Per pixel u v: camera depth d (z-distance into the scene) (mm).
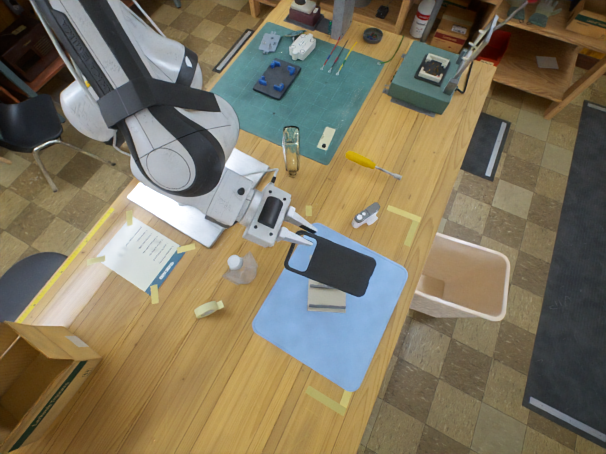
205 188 334
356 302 719
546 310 1570
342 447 612
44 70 1952
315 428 625
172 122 284
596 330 1531
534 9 1725
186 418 633
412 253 767
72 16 245
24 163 1939
